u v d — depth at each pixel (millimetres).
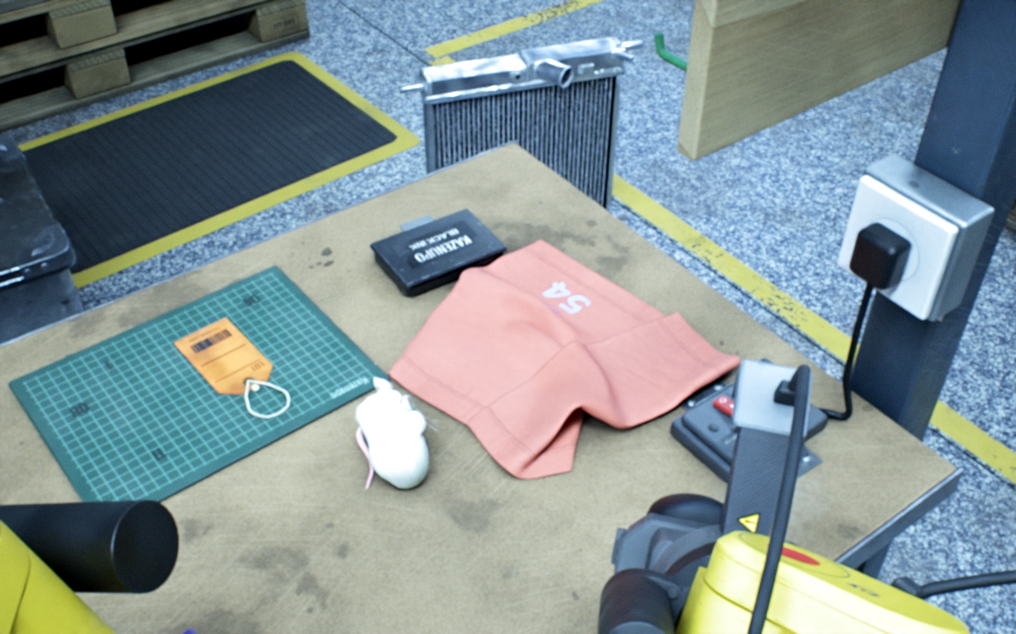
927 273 786
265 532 815
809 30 645
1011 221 2371
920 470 868
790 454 439
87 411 901
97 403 908
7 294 1720
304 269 1050
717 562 458
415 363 945
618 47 2065
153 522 407
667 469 866
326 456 872
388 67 2898
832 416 905
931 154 798
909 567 1712
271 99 2758
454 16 3126
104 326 986
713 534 567
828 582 427
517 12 3150
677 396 909
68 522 402
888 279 790
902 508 840
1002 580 454
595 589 780
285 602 770
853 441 890
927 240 774
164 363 945
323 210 2410
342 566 793
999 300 2203
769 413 542
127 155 2557
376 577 786
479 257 1038
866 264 797
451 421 902
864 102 2787
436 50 2971
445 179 1168
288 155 2564
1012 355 2081
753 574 439
